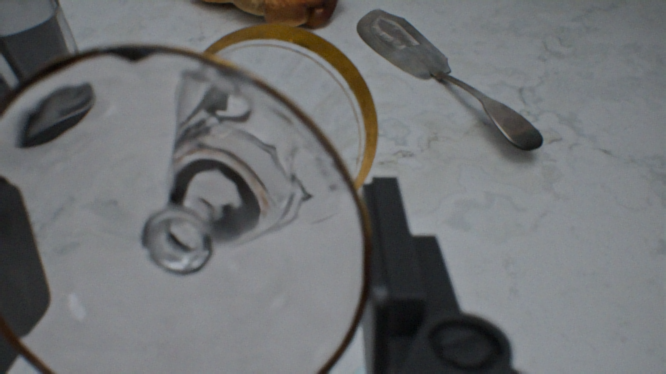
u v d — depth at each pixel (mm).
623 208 381
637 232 365
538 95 483
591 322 316
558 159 420
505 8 607
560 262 348
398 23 585
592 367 296
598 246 357
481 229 371
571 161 418
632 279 337
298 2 543
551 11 599
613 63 518
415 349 63
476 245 360
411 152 431
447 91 492
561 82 497
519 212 381
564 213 379
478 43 553
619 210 380
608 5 605
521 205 386
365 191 98
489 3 617
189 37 579
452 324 69
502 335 65
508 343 64
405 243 80
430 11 607
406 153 431
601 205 384
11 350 97
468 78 506
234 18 608
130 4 642
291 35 161
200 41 572
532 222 374
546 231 368
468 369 62
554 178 405
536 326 315
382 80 508
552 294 331
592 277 339
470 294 333
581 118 457
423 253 91
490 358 64
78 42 578
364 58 538
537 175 408
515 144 405
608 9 598
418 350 63
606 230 367
